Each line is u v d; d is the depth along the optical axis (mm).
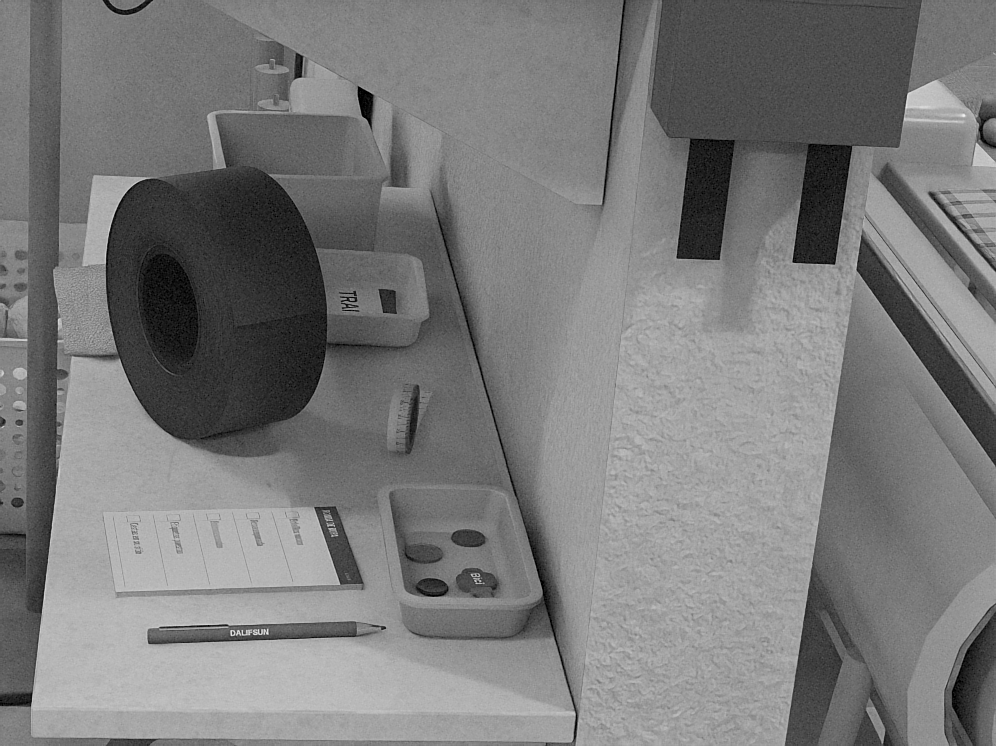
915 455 1572
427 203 2115
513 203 1644
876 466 1599
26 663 3075
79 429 1623
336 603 1429
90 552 1462
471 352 1807
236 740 1409
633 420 1266
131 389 1692
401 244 2012
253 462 1598
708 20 1135
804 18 1140
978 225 2072
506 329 1659
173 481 1562
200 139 3835
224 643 1374
